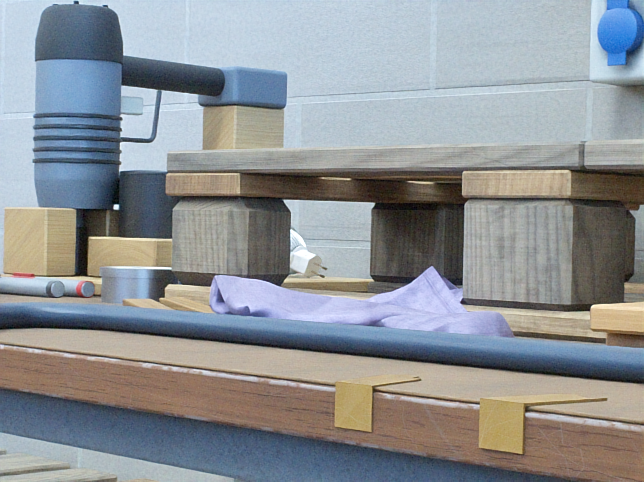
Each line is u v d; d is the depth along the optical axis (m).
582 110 1.918
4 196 2.793
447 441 0.744
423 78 2.100
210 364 0.882
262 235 1.399
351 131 2.193
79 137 1.699
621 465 0.676
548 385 0.808
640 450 0.669
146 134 2.512
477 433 0.732
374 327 0.956
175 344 1.016
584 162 1.121
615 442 0.678
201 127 2.418
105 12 1.719
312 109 2.248
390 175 1.364
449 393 0.759
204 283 1.423
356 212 2.185
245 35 2.349
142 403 0.906
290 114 2.279
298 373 0.842
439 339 0.915
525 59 1.980
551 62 1.952
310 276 1.834
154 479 2.491
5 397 1.093
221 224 1.393
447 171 1.233
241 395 0.847
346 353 0.972
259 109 1.891
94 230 1.756
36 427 1.067
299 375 0.831
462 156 1.199
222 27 2.386
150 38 2.507
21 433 1.079
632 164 1.091
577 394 0.768
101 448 1.016
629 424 0.675
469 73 2.044
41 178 1.714
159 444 0.974
